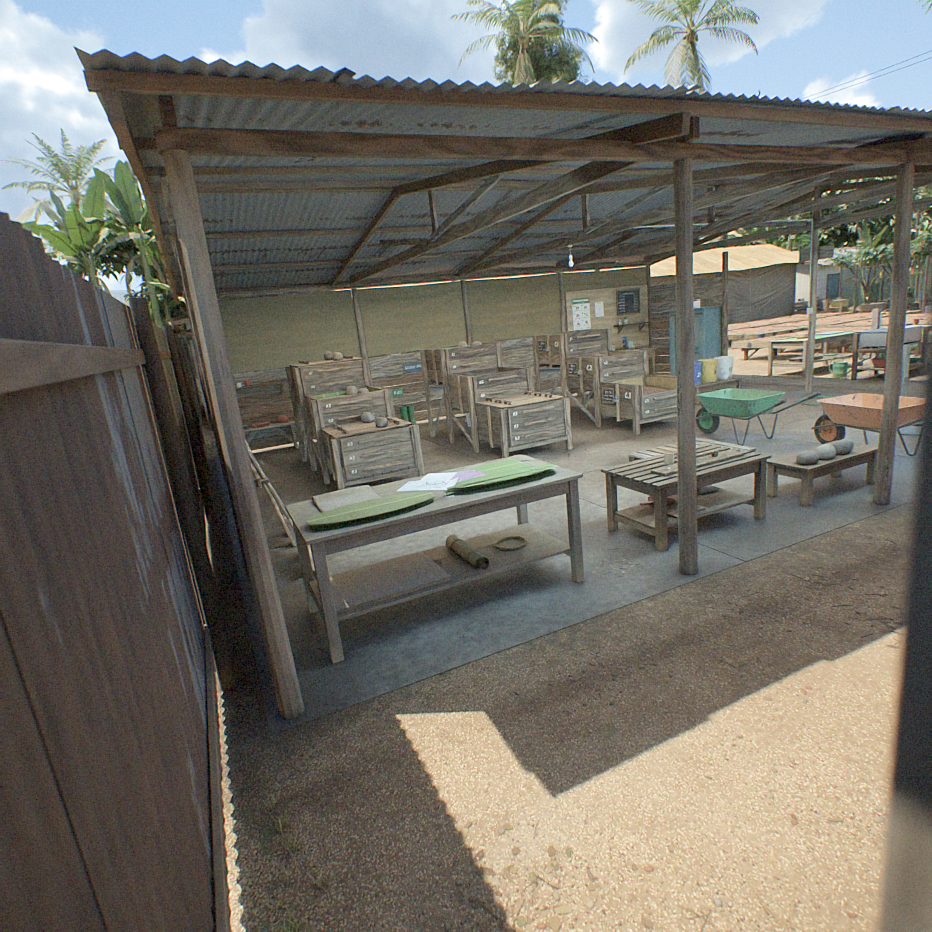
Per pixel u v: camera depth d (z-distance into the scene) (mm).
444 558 3787
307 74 1887
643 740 2329
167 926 1002
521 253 8405
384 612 3608
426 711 2646
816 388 9722
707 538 4187
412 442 6357
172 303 23056
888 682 2509
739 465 4198
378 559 4455
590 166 3772
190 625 2329
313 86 2003
